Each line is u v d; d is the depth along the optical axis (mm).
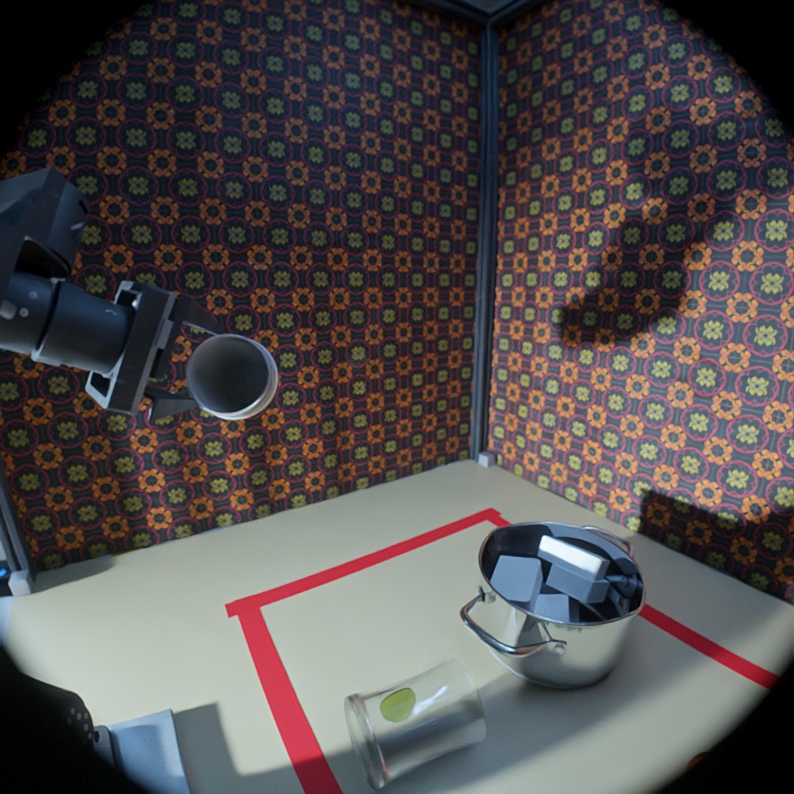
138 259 566
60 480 564
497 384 943
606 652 384
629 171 610
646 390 647
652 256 606
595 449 744
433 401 917
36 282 246
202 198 592
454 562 627
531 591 445
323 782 315
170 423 637
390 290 798
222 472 699
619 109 602
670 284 591
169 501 658
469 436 1001
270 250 665
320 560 633
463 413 976
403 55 709
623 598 471
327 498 817
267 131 619
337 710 388
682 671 409
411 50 715
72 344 265
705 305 553
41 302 245
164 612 510
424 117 761
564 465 813
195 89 549
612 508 725
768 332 490
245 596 550
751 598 505
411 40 710
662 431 635
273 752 341
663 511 648
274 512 766
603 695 393
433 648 468
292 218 671
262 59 588
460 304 901
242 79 582
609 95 612
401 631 495
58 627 460
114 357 289
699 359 572
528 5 680
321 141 670
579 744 343
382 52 684
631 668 423
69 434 562
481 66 788
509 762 332
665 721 352
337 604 540
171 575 585
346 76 663
